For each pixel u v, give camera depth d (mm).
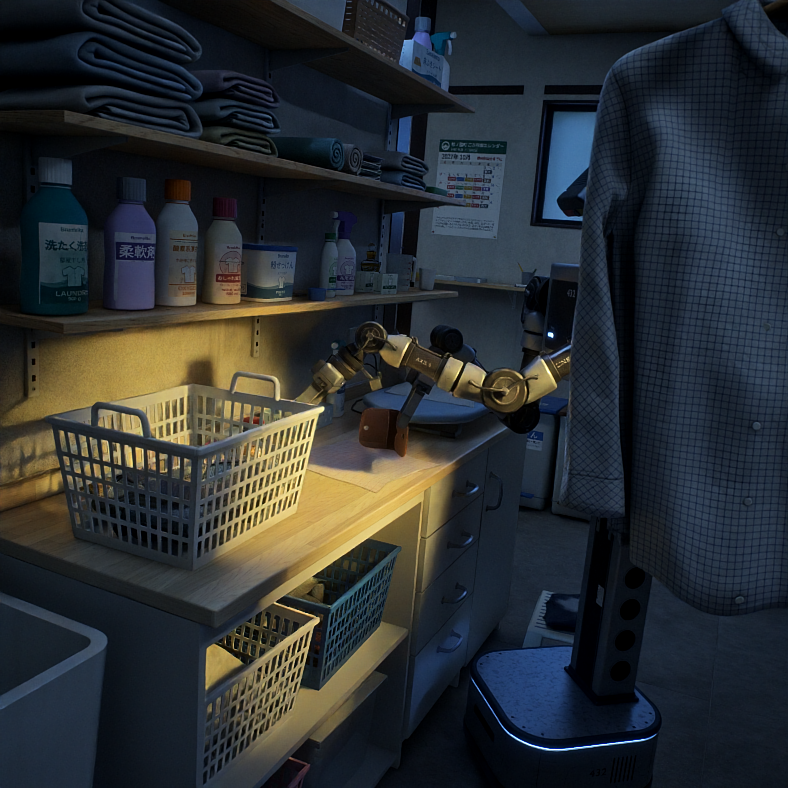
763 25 873
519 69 4336
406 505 1835
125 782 1270
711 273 934
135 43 1267
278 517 1488
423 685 2106
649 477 997
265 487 1410
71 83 1297
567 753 1831
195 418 1643
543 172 4413
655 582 3413
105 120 1204
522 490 4244
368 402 2276
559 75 4247
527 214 4434
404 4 2616
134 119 1291
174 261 1522
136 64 1275
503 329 4592
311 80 2175
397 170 2333
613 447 1004
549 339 1890
